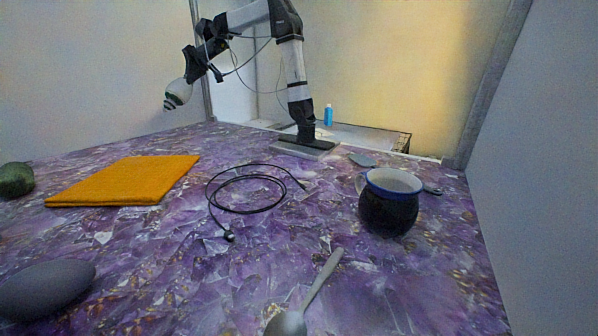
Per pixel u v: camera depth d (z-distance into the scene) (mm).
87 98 724
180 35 932
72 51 672
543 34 358
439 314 255
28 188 472
